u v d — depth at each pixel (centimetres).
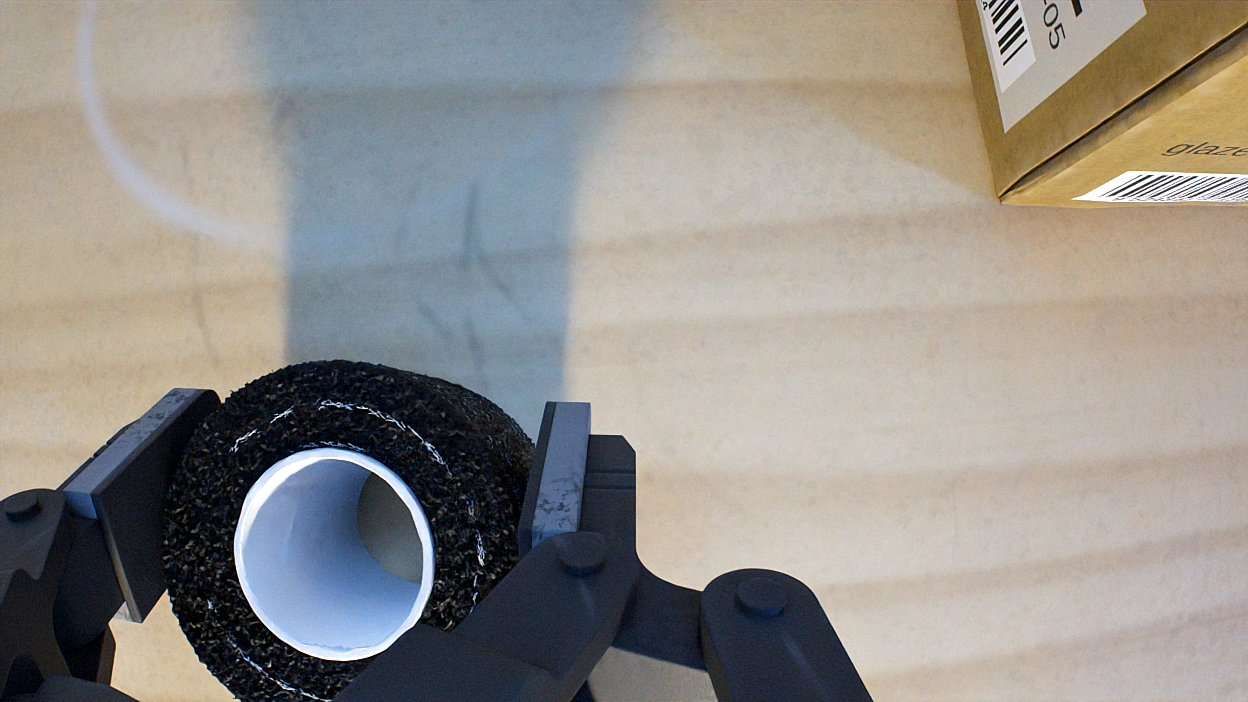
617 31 16.5
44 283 16.5
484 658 6.3
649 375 15.8
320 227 16.3
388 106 16.5
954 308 15.7
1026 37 12.9
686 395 15.7
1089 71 11.0
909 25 16.3
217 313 16.2
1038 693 14.8
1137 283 15.6
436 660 6.3
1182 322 15.4
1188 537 15.0
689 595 8.6
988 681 14.9
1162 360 15.4
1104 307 15.5
